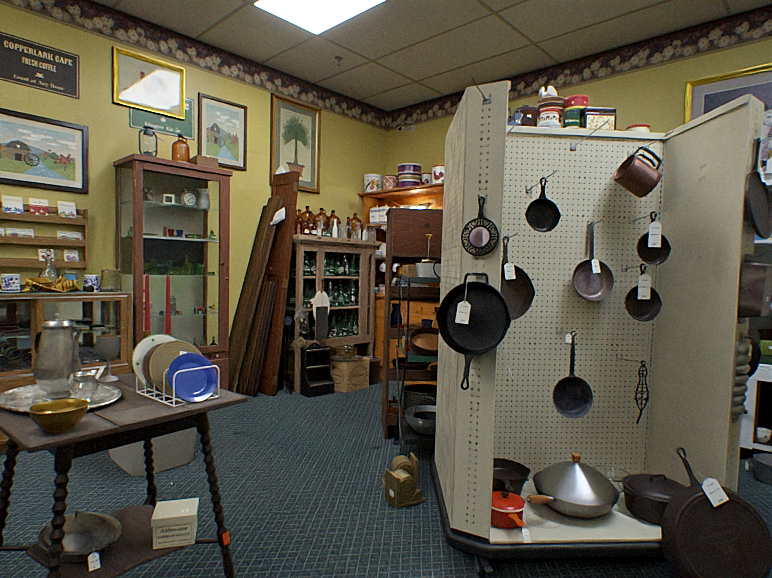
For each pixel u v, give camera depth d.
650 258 2.132
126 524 1.646
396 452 3.009
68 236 3.313
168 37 3.748
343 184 5.144
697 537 1.737
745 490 2.603
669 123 3.610
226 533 1.580
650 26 3.520
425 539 2.048
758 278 1.751
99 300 3.091
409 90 4.908
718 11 3.296
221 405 1.493
